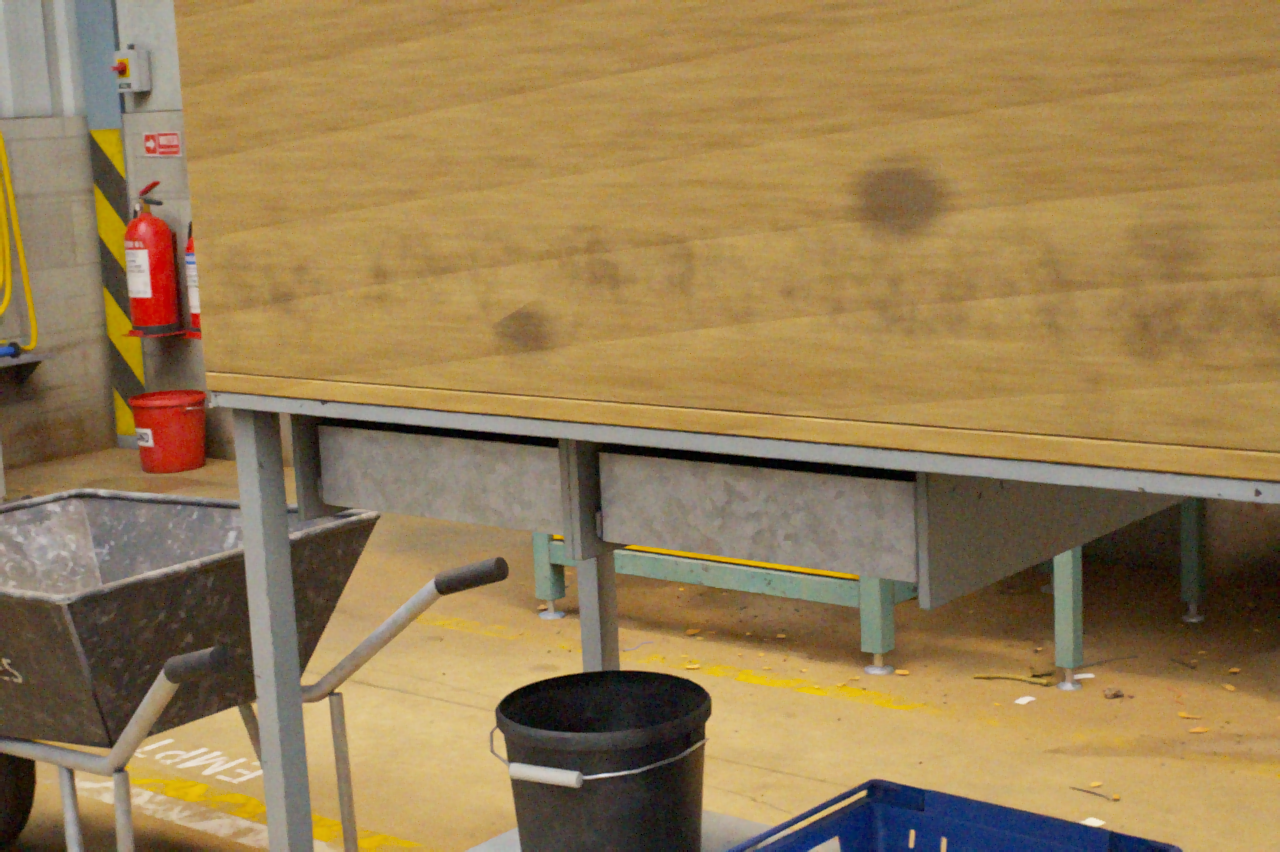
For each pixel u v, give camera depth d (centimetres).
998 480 186.4
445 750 374.0
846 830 230.8
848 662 416.9
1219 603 447.8
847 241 169.5
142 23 688.8
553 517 208.4
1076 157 155.0
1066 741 361.0
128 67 685.3
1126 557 485.0
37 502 336.9
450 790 352.1
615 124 183.4
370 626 465.2
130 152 704.2
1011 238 159.7
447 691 411.3
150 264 684.0
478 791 350.9
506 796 347.7
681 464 196.3
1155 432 154.5
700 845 242.5
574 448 202.5
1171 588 462.7
